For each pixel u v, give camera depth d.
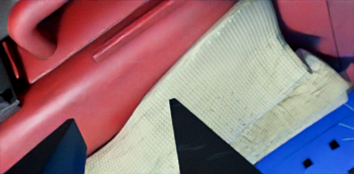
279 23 0.318
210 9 0.275
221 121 0.319
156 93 0.299
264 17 0.294
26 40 0.274
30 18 0.264
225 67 0.310
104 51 0.274
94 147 0.329
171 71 0.295
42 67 0.292
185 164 0.091
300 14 0.321
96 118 0.304
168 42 0.279
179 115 0.109
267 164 0.661
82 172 0.121
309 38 0.352
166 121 0.309
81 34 0.291
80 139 0.122
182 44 0.287
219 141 0.095
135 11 0.283
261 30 0.303
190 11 0.273
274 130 0.394
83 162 0.123
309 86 0.382
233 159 0.088
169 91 0.301
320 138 0.643
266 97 0.327
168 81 0.296
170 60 0.293
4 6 0.290
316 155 0.638
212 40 0.287
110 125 0.318
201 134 0.099
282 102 0.388
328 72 0.377
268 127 0.394
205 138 0.097
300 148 0.650
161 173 0.318
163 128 0.310
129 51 0.277
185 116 0.107
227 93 0.317
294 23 0.327
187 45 0.290
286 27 0.326
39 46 0.282
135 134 0.311
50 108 0.283
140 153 0.314
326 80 0.377
